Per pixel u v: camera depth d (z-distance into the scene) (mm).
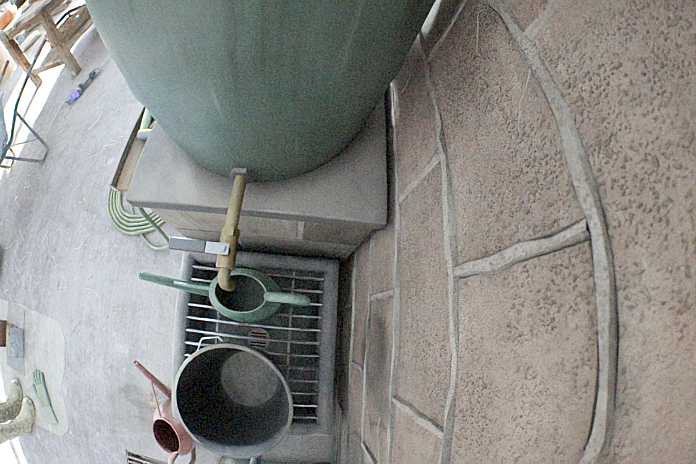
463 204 326
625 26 81
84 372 792
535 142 203
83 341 833
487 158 278
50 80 1069
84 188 1006
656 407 67
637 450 66
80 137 1057
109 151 1087
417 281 442
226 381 713
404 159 550
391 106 670
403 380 442
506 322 226
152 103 275
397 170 590
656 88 76
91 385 786
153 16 141
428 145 439
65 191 969
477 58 285
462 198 329
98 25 149
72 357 790
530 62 190
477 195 296
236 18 165
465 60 315
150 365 903
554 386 154
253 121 309
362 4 189
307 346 975
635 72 88
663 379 69
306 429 725
